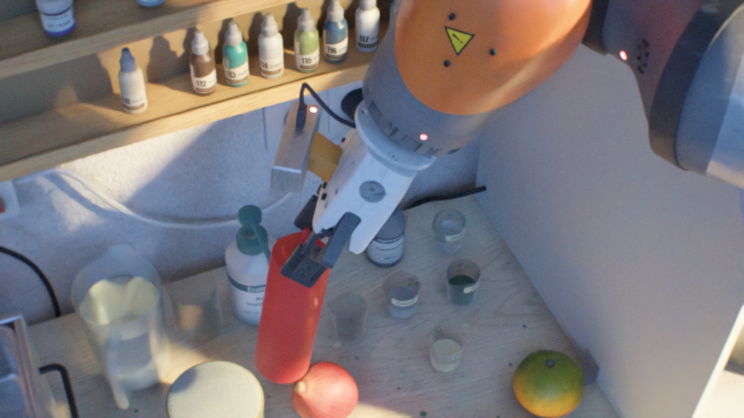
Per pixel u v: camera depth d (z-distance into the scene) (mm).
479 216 1451
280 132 1299
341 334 1322
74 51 1010
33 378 1009
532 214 1317
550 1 725
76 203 1259
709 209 956
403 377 1283
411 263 1397
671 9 752
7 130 1117
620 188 1098
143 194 1293
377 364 1295
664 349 1104
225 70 1150
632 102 1027
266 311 1033
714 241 962
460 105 798
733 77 697
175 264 1404
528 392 1216
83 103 1145
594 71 1078
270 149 1313
